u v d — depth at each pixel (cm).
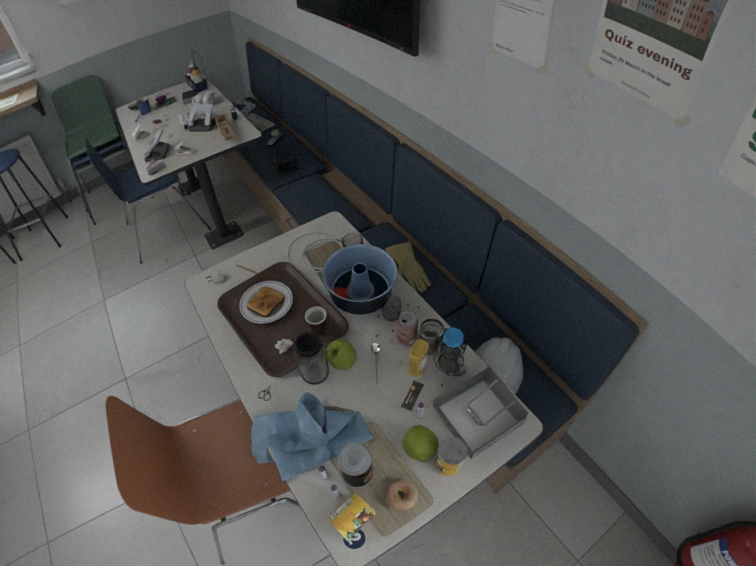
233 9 303.1
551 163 129.9
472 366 136.4
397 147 193.8
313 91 239.1
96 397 208.1
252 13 275.1
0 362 220.4
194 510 132.1
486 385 131.1
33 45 238.9
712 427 111.6
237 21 307.3
